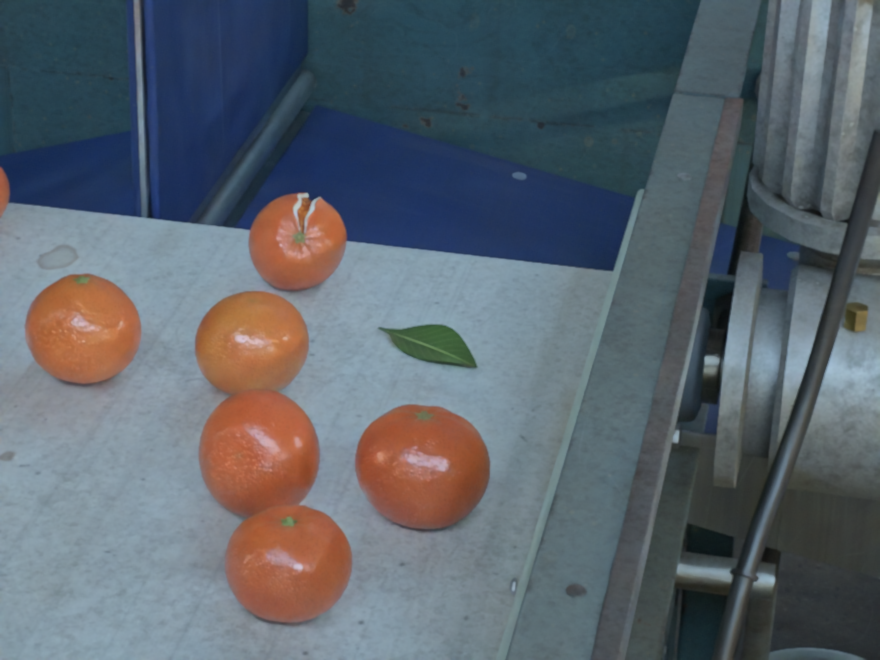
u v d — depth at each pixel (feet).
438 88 5.944
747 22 4.921
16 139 6.264
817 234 4.194
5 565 3.446
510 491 3.674
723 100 4.517
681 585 4.413
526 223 5.670
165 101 4.703
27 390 3.922
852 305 4.171
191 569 3.450
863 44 4.022
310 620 3.341
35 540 3.509
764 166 4.266
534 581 2.995
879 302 4.216
